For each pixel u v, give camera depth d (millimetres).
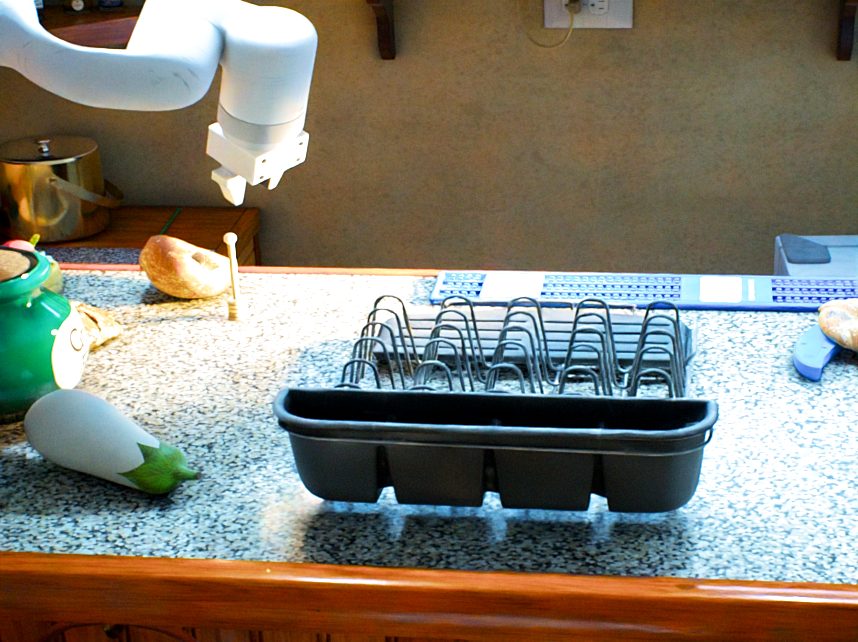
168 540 1479
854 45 2759
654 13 2772
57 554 1457
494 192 2954
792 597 1363
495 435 1421
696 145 2870
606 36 2800
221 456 1618
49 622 1706
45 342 1652
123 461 1536
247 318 1918
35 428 1568
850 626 1360
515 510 1509
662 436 1404
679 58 2803
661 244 2963
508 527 1482
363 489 1481
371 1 2700
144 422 1688
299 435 1456
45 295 1686
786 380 1732
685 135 2864
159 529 1497
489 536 1470
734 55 2790
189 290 1939
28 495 1560
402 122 2913
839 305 1781
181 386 1761
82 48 1533
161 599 1429
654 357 1726
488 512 1507
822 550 1433
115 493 1558
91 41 2765
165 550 1464
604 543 1454
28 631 1714
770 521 1479
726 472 1561
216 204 3027
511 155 2918
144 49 1534
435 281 2001
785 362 1771
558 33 2807
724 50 2788
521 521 1491
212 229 2922
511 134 2900
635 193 2924
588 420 1474
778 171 2875
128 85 1545
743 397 1700
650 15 2775
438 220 2991
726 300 1900
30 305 1659
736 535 1459
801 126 2833
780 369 1756
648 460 1427
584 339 1771
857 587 1374
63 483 1578
